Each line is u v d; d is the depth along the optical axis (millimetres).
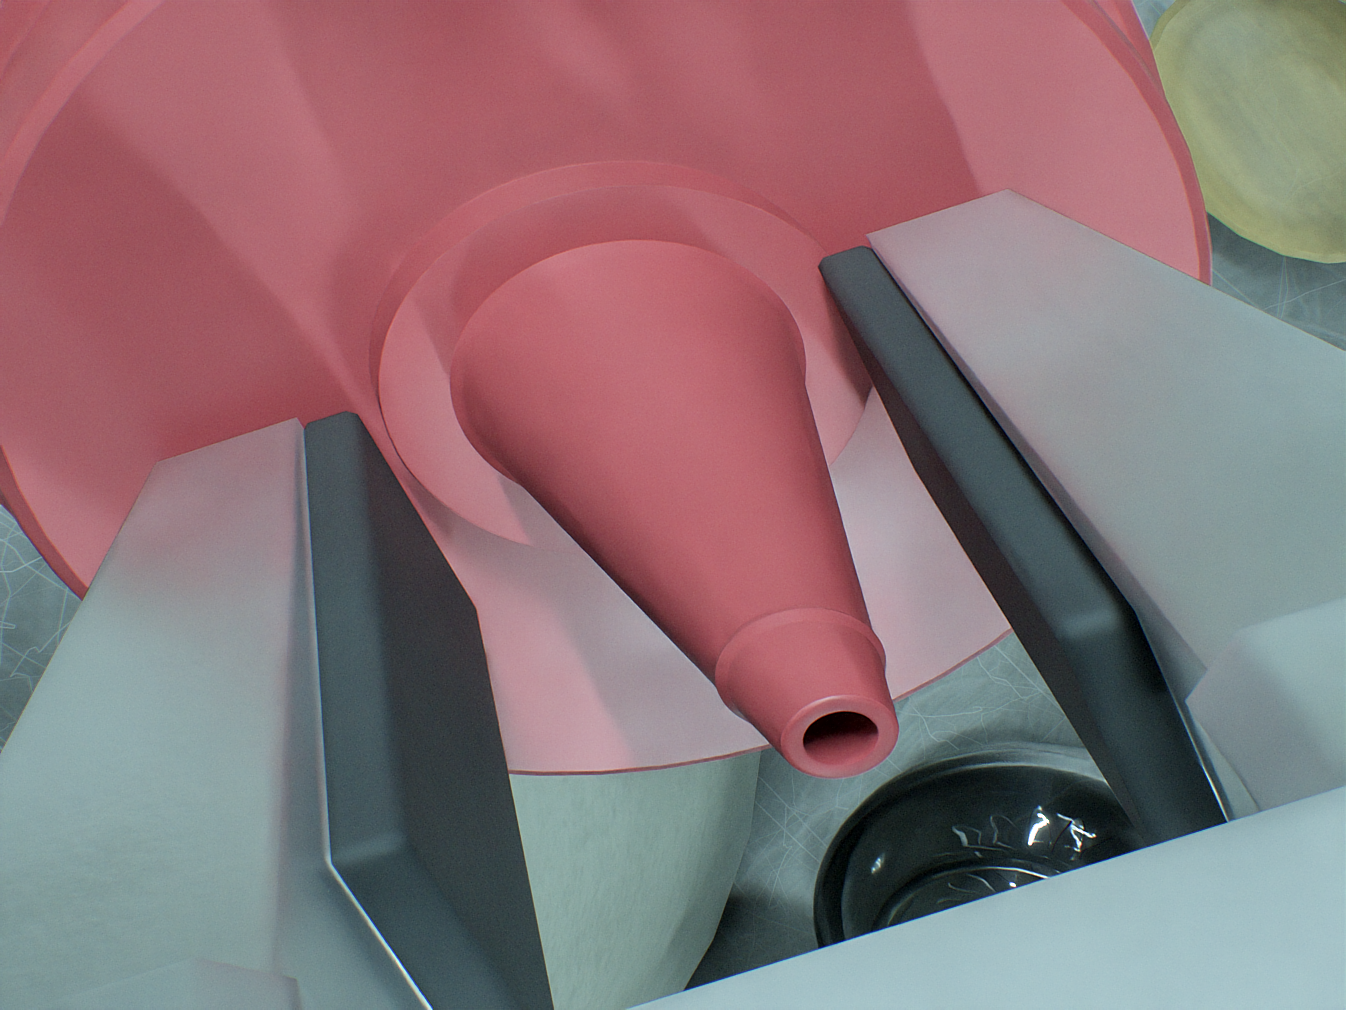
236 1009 54
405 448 96
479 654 96
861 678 69
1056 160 99
